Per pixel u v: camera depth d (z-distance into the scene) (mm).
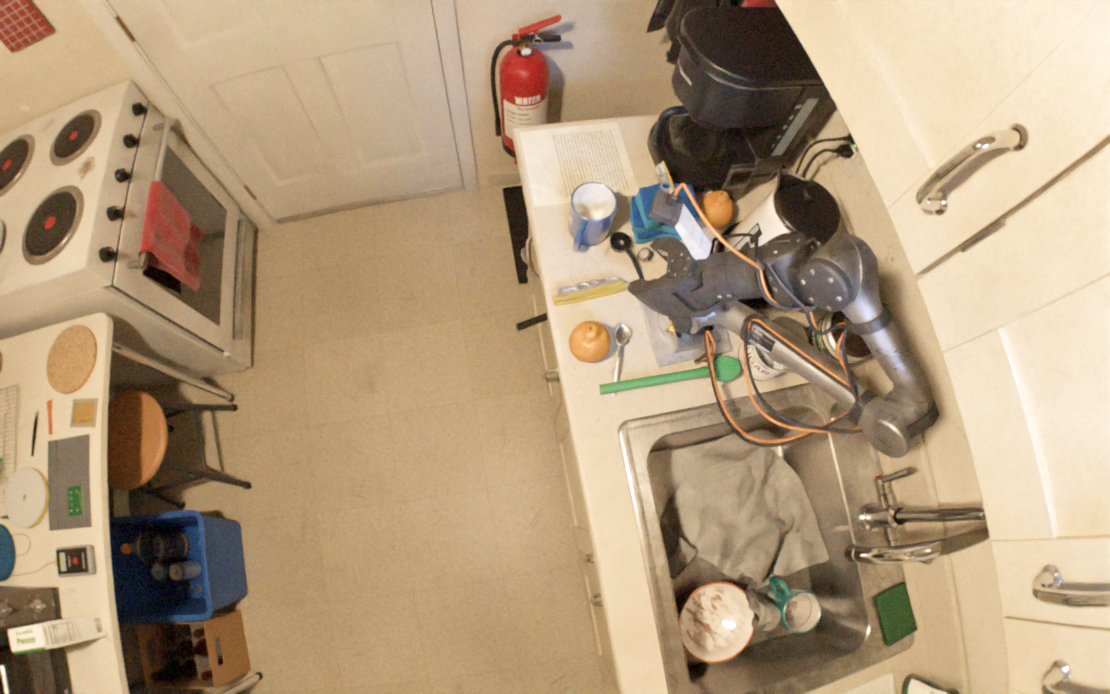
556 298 885
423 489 1688
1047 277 273
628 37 1398
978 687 635
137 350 1374
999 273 316
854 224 892
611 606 775
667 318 884
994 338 330
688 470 1012
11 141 1016
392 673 1507
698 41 707
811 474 930
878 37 387
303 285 1879
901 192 406
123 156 1063
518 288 1907
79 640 756
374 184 1864
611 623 768
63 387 981
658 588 783
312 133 1539
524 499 1694
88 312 1086
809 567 954
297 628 1529
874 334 513
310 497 1659
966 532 480
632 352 897
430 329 1849
